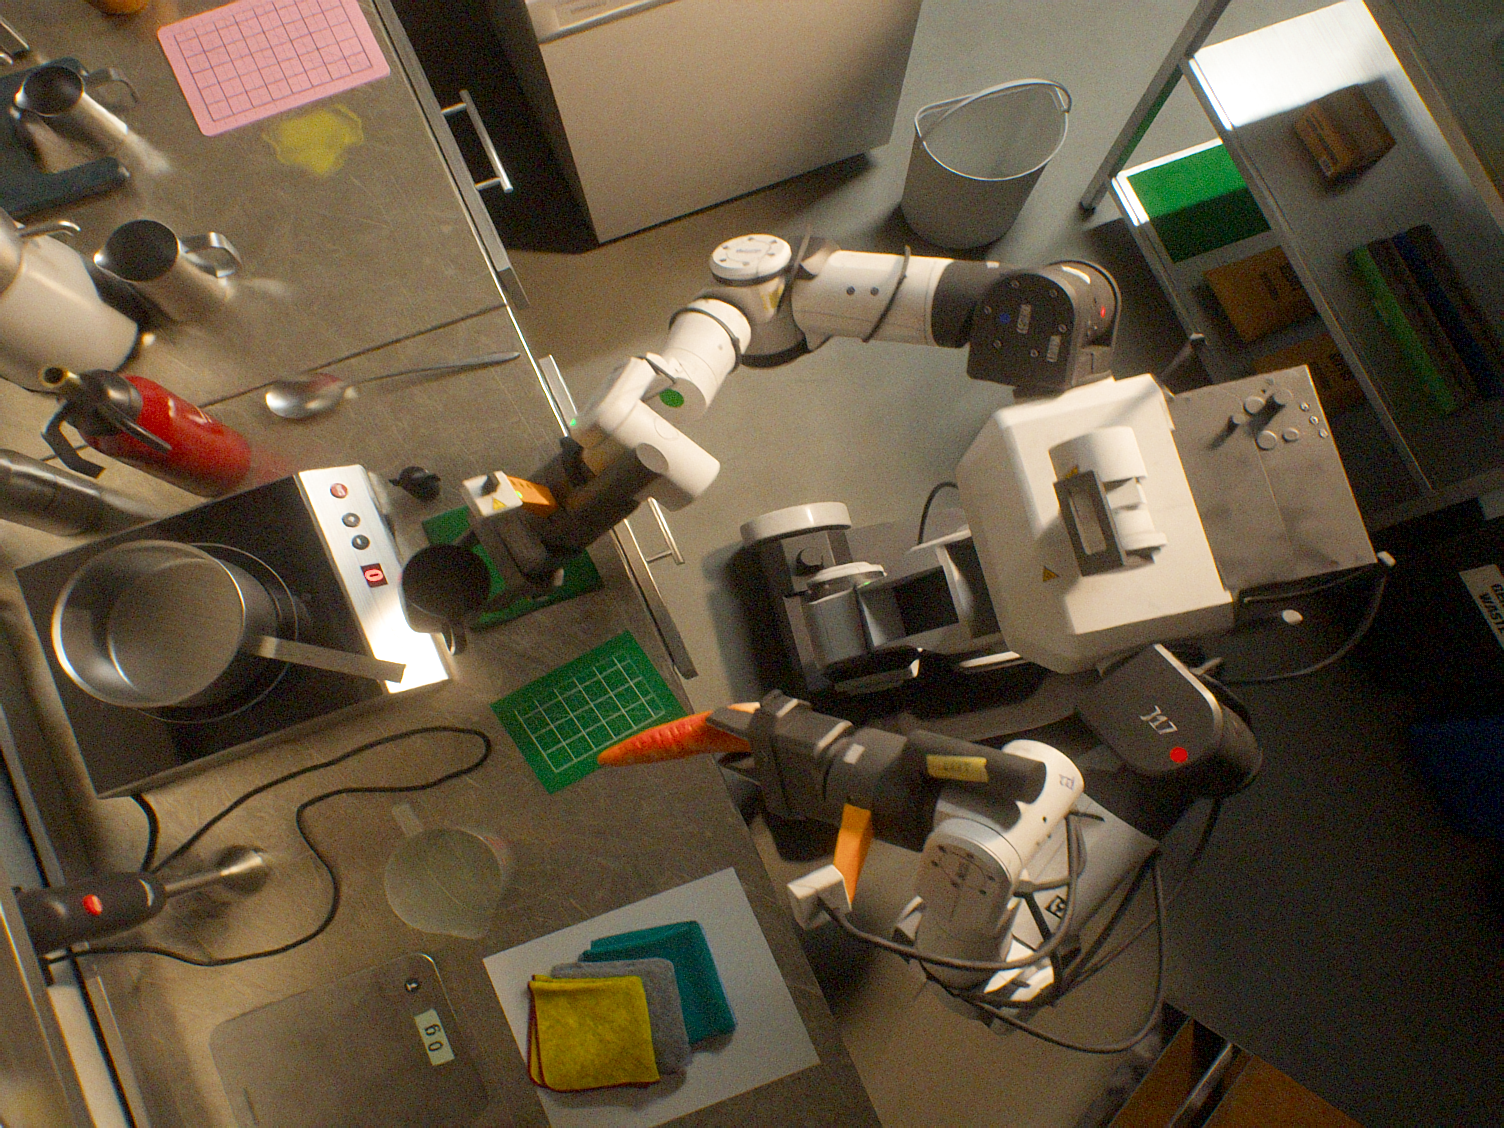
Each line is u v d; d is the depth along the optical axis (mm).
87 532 1375
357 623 1287
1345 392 2111
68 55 1472
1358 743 2233
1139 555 914
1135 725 993
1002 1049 2142
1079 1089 2131
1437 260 1775
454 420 1398
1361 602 2154
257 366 1408
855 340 2358
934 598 1552
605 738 1336
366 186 1445
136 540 1297
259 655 1242
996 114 2179
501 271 1476
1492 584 1766
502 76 2447
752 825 2204
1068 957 1024
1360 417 2170
